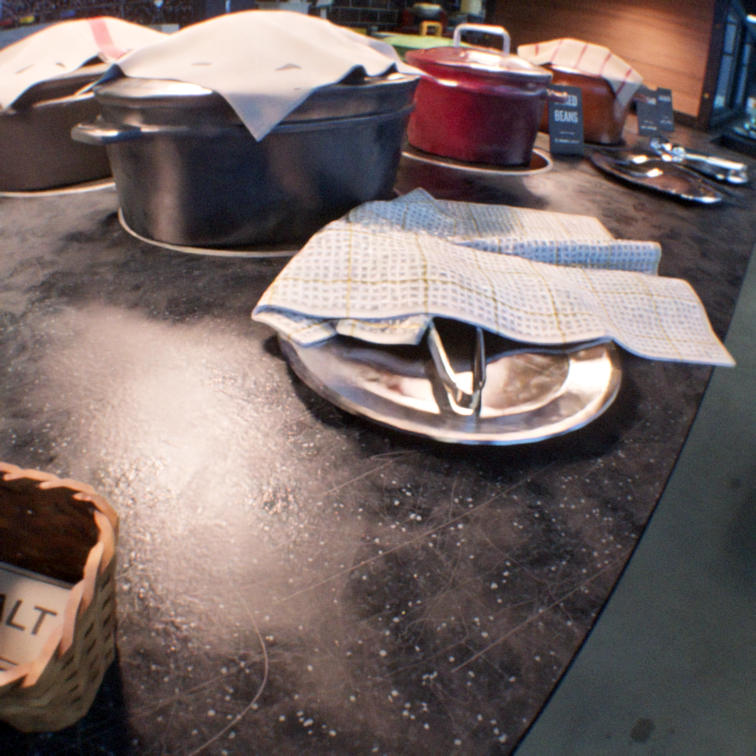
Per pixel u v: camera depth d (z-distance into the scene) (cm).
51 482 20.2
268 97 43.8
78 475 28.8
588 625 23.5
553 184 79.0
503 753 18.7
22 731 17.2
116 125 45.7
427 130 83.6
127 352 38.4
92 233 55.1
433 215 57.7
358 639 22.8
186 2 263.8
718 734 96.3
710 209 80.8
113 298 44.4
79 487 20.2
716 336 46.2
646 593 129.9
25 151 62.2
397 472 31.0
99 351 38.3
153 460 30.4
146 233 52.6
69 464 29.4
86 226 56.6
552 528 28.2
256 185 49.2
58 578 22.2
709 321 48.5
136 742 17.9
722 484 162.5
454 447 32.9
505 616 23.9
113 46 66.3
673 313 46.7
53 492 20.1
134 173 48.6
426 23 123.6
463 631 23.3
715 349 43.8
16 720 15.7
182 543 26.1
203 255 51.5
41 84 57.6
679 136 141.1
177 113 43.9
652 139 109.5
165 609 23.0
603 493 30.4
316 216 54.2
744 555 138.7
